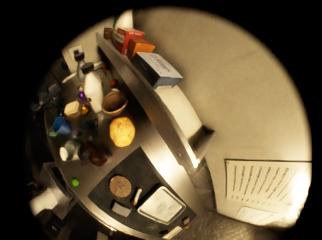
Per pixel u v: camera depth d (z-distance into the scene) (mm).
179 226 497
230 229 275
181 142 118
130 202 316
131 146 335
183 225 524
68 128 119
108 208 245
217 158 230
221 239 241
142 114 355
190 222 582
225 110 121
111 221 236
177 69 115
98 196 227
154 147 392
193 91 147
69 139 142
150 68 78
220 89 93
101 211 219
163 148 417
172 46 51
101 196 237
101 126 252
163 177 414
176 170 459
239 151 144
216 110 140
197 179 453
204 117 182
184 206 470
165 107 101
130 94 310
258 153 88
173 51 66
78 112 155
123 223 272
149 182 374
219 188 303
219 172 254
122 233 846
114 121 227
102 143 261
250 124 83
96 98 144
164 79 99
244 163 140
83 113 168
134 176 337
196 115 190
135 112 336
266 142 58
